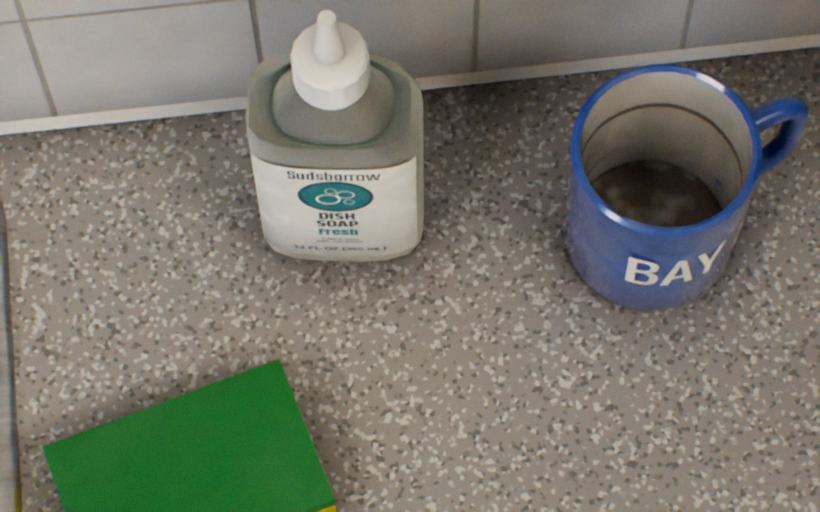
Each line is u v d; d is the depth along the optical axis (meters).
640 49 1.151
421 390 1.098
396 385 1.099
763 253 1.123
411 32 1.108
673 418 1.092
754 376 1.100
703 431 1.090
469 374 1.101
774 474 1.082
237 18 1.077
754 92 1.155
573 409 1.094
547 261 1.122
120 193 1.136
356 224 1.073
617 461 1.084
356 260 1.114
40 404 1.096
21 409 1.095
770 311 1.112
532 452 1.086
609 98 1.058
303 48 0.974
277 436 1.056
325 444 1.088
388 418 1.093
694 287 1.092
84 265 1.122
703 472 1.082
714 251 1.059
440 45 1.123
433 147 1.145
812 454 1.085
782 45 1.160
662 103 1.079
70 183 1.139
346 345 1.106
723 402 1.095
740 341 1.106
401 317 1.112
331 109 0.986
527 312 1.112
